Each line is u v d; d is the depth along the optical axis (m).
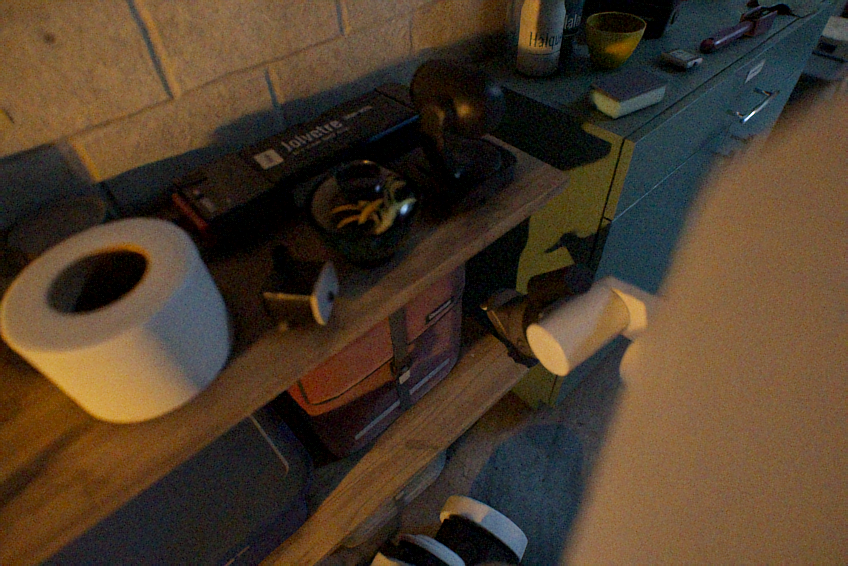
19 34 0.438
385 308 0.500
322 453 0.865
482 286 1.214
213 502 0.625
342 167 0.484
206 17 0.540
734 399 0.063
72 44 0.470
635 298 0.506
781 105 1.240
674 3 0.881
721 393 0.065
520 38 0.804
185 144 0.601
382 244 0.468
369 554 1.125
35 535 0.353
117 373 0.366
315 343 0.466
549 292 0.550
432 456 0.855
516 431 1.320
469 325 1.048
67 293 0.401
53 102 0.484
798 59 1.103
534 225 0.942
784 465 0.052
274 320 0.487
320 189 0.489
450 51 0.825
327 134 0.622
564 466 1.248
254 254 0.554
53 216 0.507
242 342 0.470
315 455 0.863
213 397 0.429
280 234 0.576
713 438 0.061
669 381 0.074
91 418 0.419
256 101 0.636
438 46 0.801
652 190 0.854
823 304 0.064
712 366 0.070
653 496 0.061
